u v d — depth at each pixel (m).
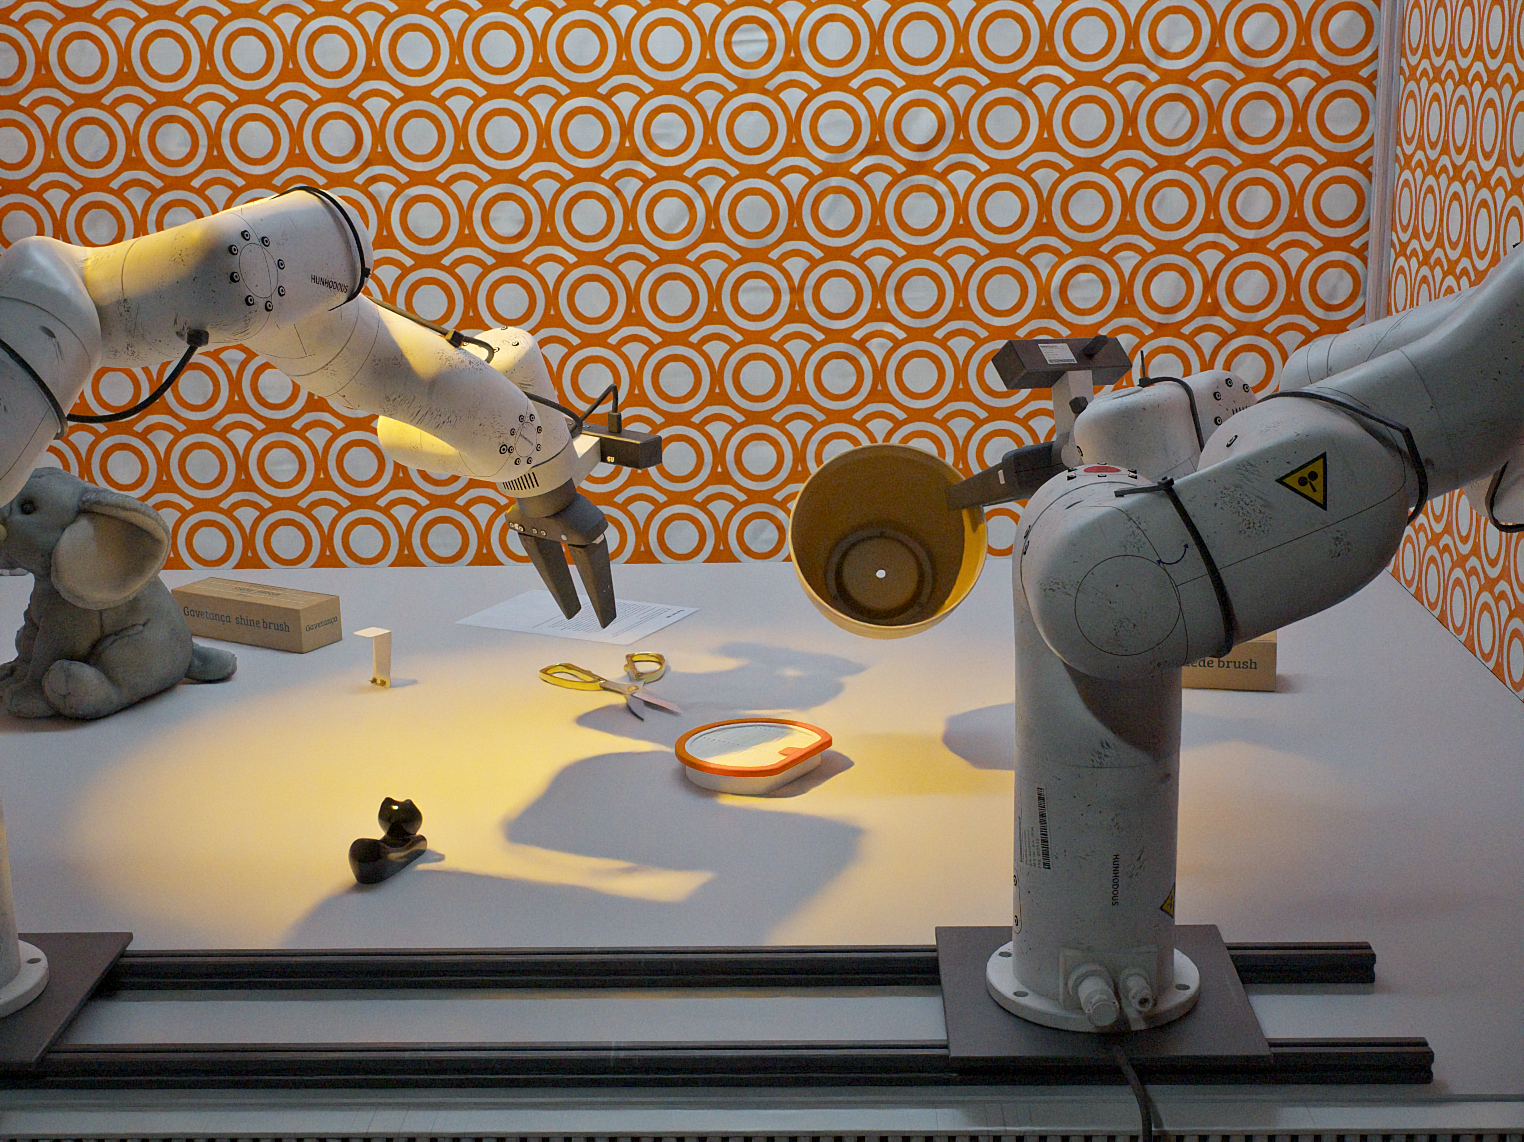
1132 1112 1.177
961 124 2.277
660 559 2.412
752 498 2.390
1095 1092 1.194
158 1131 1.180
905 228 2.307
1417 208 2.171
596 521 1.846
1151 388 1.488
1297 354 1.384
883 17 2.251
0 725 1.887
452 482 2.397
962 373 2.346
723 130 2.287
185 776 1.744
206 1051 1.226
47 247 1.375
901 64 2.263
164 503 2.414
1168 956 1.234
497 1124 1.180
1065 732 1.183
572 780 1.714
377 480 2.399
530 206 2.315
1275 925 1.409
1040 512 1.162
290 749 1.805
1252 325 2.322
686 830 1.601
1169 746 1.195
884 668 1.996
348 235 1.492
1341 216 2.289
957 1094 1.195
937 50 2.258
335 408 2.379
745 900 1.469
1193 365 2.335
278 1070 1.218
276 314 1.414
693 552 2.408
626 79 2.277
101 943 1.358
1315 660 1.990
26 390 1.286
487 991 1.338
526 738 1.820
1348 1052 1.191
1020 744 1.215
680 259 2.324
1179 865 1.513
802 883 1.496
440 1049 1.221
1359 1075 1.193
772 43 2.262
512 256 2.329
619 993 1.331
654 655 2.029
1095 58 2.255
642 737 1.815
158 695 1.964
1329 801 1.630
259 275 1.395
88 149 2.315
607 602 1.909
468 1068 1.211
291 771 1.751
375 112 2.294
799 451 2.374
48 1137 1.182
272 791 1.705
